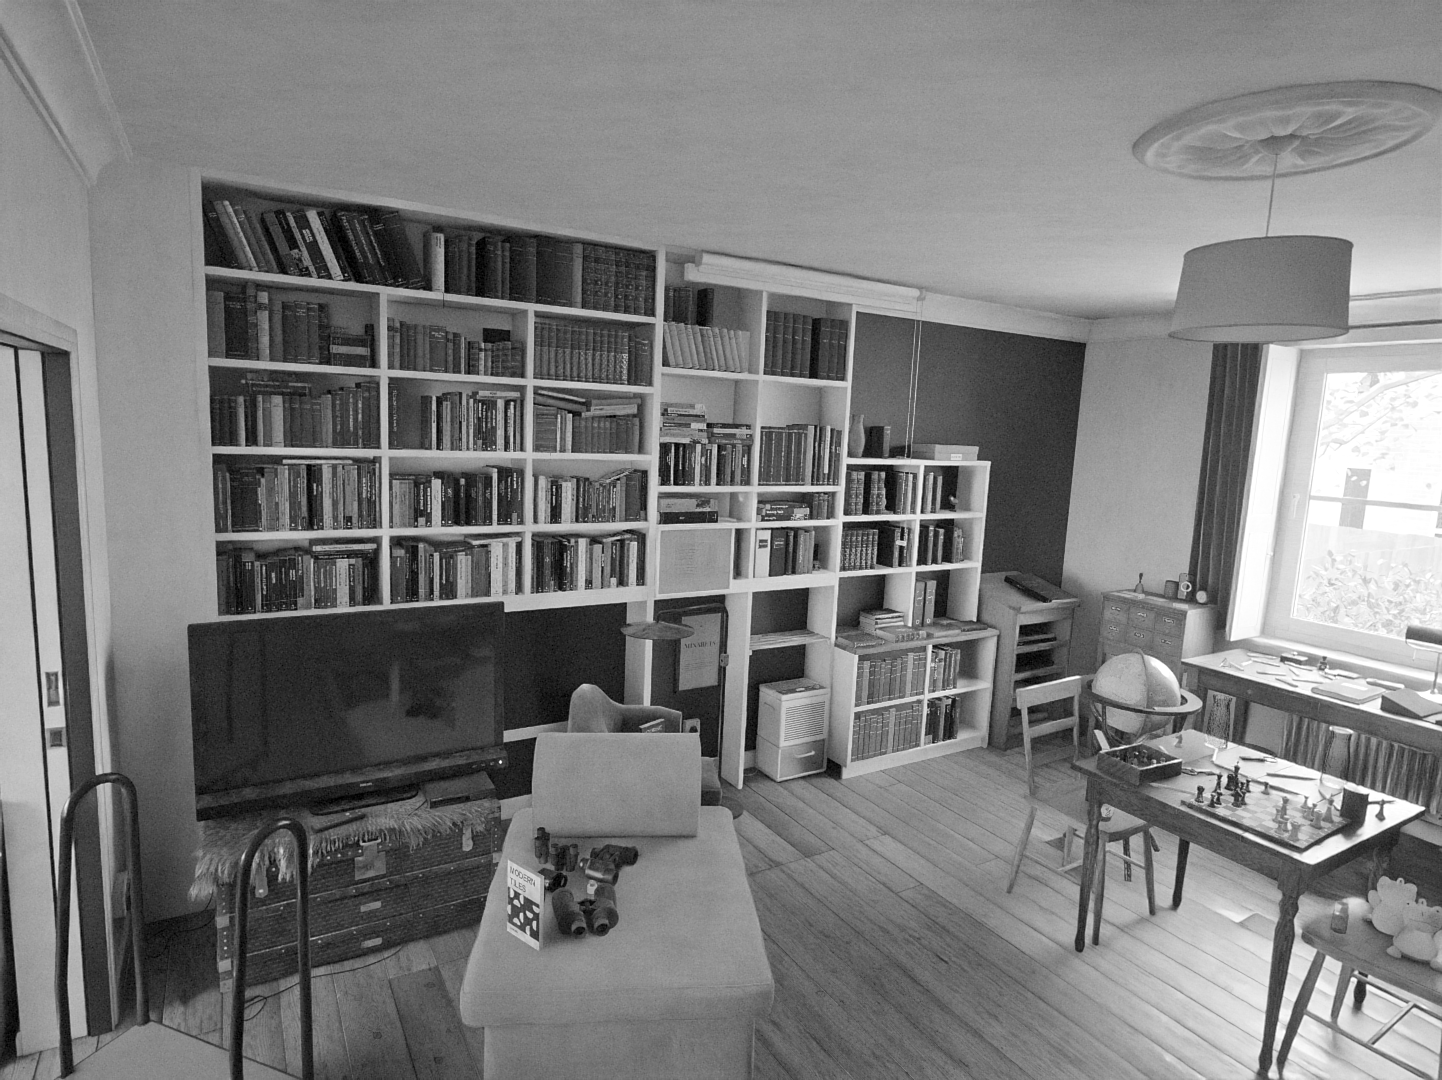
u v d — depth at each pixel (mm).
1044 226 3111
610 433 3724
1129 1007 2809
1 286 1573
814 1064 2498
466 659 3205
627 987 2183
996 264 3841
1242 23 1551
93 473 2589
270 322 2983
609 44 1756
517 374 3468
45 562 2267
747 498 4196
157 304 2789
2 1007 2381
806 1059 2517
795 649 4721
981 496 5046
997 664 5058
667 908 2517
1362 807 2627
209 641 2746
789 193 2822
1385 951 2442
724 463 4059
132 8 1683
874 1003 2776
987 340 5171
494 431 3452
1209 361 4963
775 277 3974
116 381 2761
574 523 3693
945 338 4985
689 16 1620
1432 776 4054
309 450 3090
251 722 2845
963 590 5194
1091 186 2594
